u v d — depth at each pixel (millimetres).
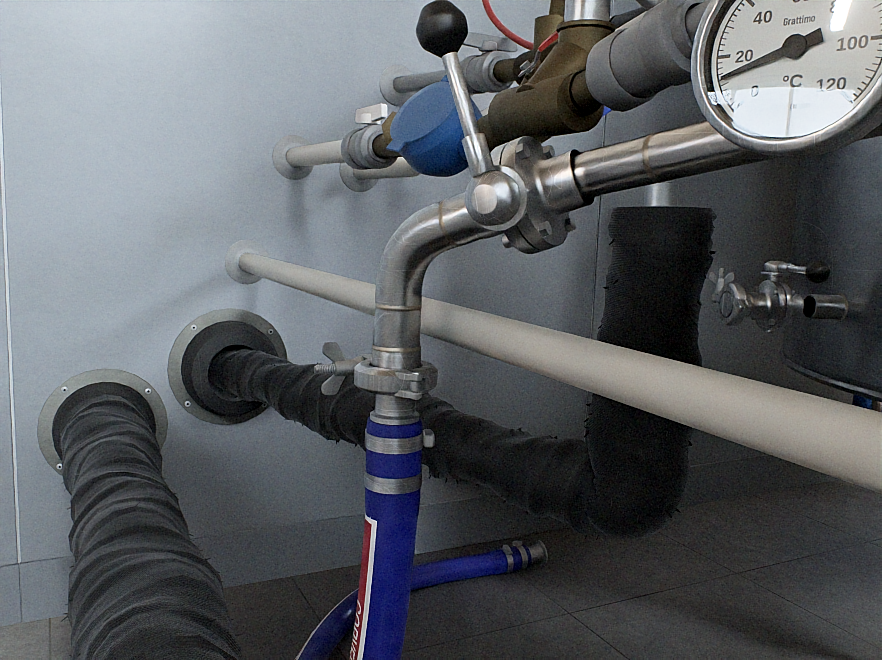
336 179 1373
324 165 1360
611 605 1370
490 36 1105
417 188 1445
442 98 788
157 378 1284
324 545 1458
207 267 1295
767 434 348
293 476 1415
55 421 1195
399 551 611
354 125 1374
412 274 582
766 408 350
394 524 606
